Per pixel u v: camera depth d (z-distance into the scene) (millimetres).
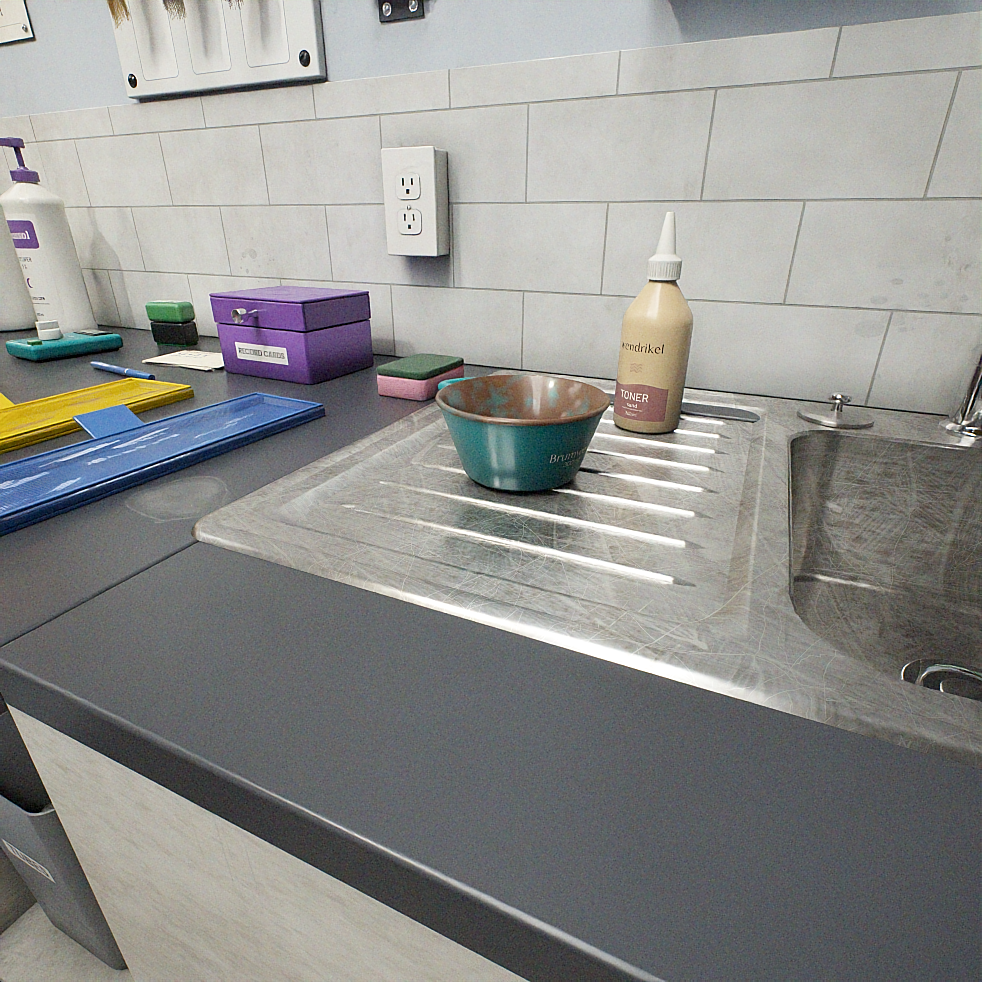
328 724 223
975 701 233
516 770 205
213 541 348
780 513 386
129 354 854
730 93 570
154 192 920
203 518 370
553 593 300
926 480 526
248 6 731
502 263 729
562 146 650
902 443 525
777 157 574
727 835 183
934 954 154
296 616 285
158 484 428
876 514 552
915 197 542
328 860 194
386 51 698
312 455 484
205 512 387
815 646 263
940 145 521
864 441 537
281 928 277
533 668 252
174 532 362
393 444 503
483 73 655
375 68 711
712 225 619
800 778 203
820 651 260
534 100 644
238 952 315
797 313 617
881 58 516
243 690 239
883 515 549
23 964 840
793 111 555
